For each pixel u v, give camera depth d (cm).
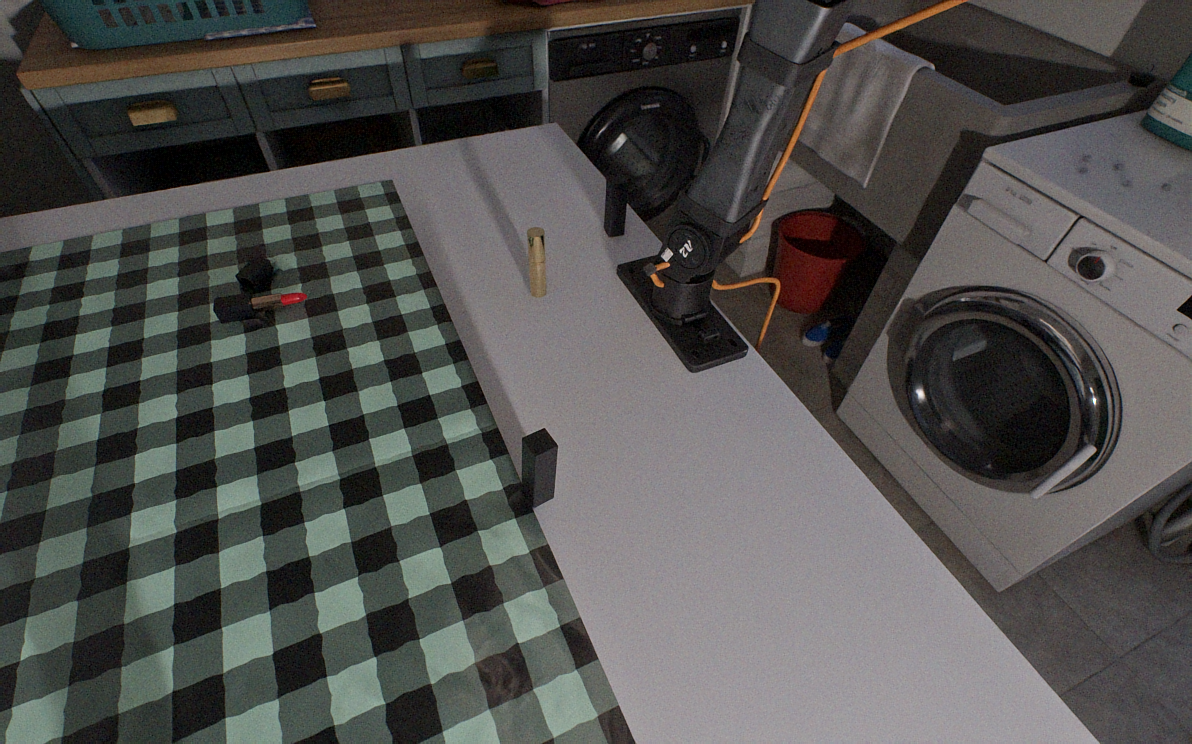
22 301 66.2
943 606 46.3
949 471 142.6
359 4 140.4
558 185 86.2
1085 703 126.0
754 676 42.5
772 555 48.7
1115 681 129.2
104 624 43.4
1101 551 149.7
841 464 55.0
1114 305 100.0
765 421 58.1
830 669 43.0
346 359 61.8
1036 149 112.1
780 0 39.8
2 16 146.6
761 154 48.6
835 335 195.9
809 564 48.3
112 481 51.4
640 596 46.1
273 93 130.9
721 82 179.1
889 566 48.4
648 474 53.6
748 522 50.7
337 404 57.8
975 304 118.9
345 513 50.0
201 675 41.3
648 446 55.7
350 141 198.6
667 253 59.3
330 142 196.3
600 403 59.0
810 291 197.3
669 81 171.7
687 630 44.5
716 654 43.4
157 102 122.6
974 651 44.1
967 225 120.3
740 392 60.5
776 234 209.9
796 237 208.7
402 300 68.3
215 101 127.5
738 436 56.8
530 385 60.3
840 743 39.9
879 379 154.9
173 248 73.4
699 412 58.6
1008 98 156.0
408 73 138.5
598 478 53.2
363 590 45.7
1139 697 127.1
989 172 112.8
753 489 52.9
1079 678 129.3
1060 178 105.0
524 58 147.7
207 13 129.8
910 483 155.7
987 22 155.3
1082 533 116.9
